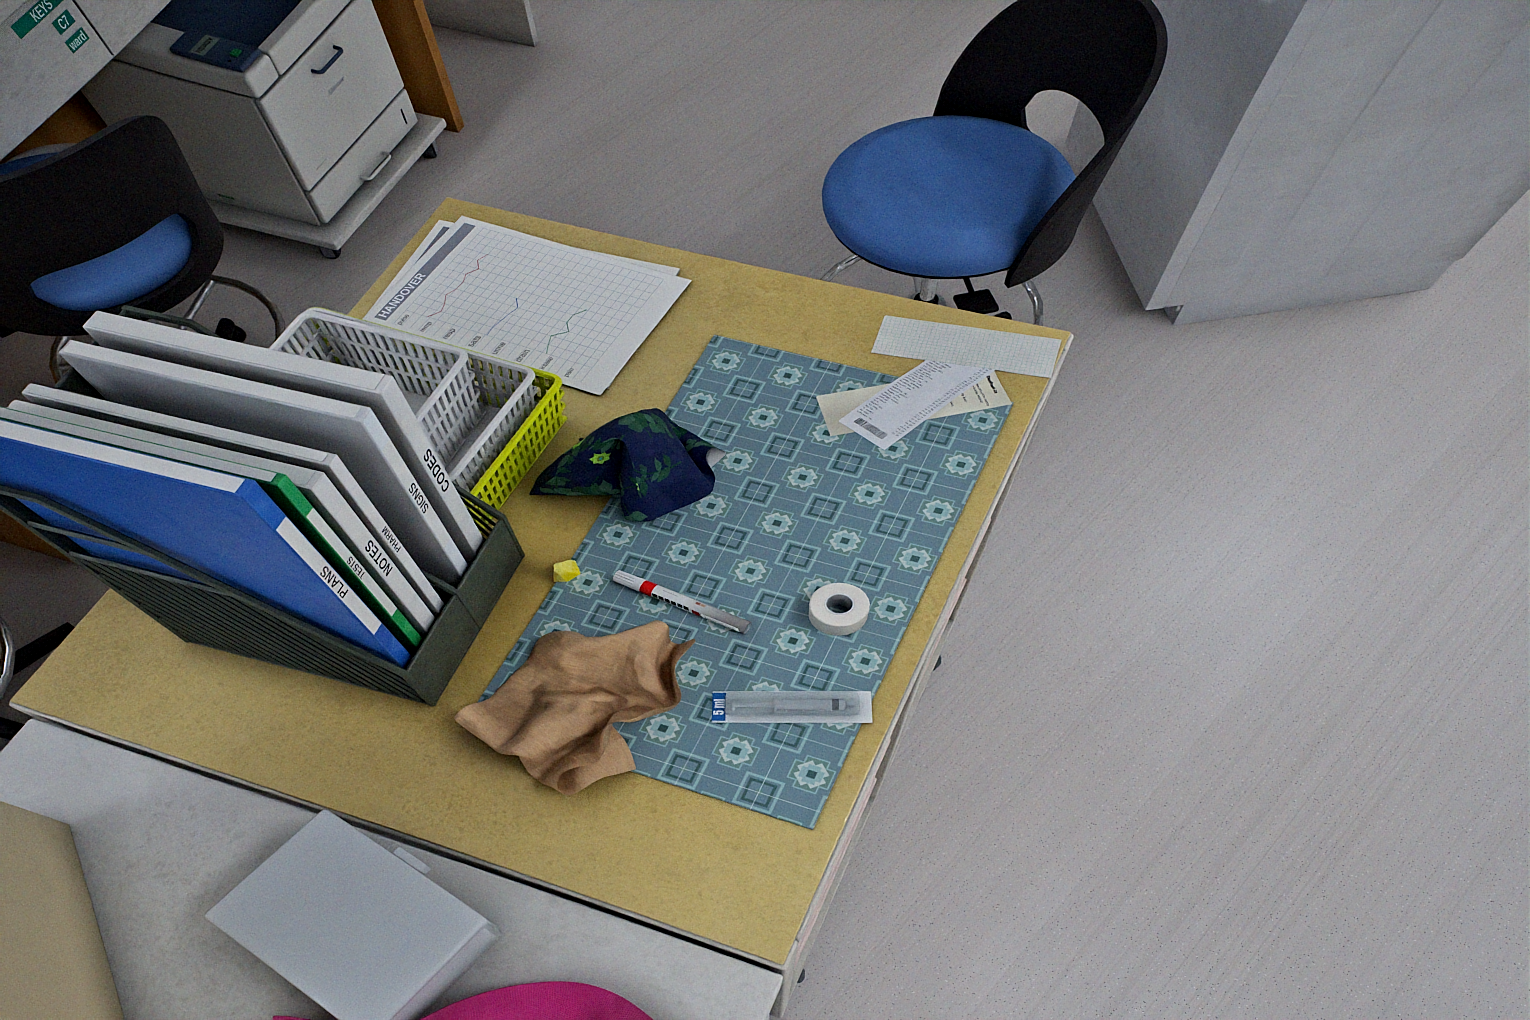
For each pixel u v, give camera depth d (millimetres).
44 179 1503
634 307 1201
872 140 1772
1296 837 1778
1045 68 1718
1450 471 2105
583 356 1171
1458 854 1754
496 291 1223
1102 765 1852
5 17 1691
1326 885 1739
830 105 2715
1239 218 2041
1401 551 2026
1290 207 2038
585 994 845
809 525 1053
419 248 1261
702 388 1144
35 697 1004
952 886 1763
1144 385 2245
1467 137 1957
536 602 1028
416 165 2681
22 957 783
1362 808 1796
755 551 1042
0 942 769
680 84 2781
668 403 1139
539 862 904
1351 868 1750
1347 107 1849
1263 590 2001
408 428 792
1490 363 2224
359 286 2492
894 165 1739
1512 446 2125
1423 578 1997
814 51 2816
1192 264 2142
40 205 1529
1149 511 2096
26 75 1742
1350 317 2303
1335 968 1678
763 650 988
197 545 759
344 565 776
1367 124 1886
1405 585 1992
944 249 1666
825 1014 1678
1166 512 2093
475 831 920
